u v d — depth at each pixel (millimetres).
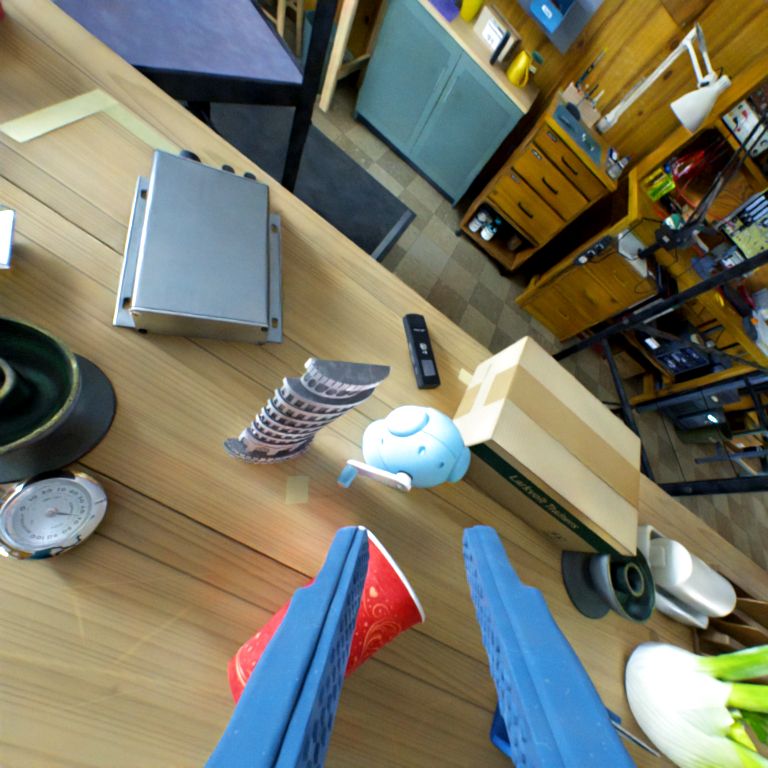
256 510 251
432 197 2084
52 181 261
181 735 193
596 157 1542
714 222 1503
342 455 298
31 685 174
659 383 2363
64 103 286
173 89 648
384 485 307
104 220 270
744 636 444
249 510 249
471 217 2059
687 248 1700
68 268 246
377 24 1832
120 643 194
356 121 1976
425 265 1824
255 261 285
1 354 191
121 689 188
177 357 261
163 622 206
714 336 2493
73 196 265
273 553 247
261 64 763
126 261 264
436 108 1753
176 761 189
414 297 413
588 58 1670
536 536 374
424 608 286
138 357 248
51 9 312
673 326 2163
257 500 253
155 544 217
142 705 190
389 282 401
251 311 267
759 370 1522
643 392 2545
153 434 236
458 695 275
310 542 261
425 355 372
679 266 1534
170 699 196
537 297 2016
